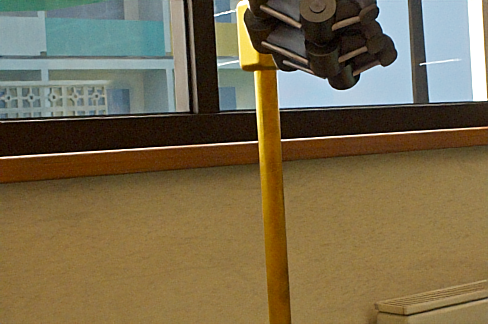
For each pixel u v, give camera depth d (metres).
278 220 0.939
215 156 1.274
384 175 1.499
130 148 1.347
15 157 1.110
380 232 1.491
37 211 1.155
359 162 1.468
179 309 1.271
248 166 1.343
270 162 0.938
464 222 1.607
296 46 0.323
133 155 1.201
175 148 1.238
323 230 1.422
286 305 0.942
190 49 1.430
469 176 1.617
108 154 1.180
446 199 1.582
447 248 1.581
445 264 1.577
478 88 1.977
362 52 0.320
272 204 0.938
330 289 1.428
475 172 1.626
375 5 0.309
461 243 1.601
